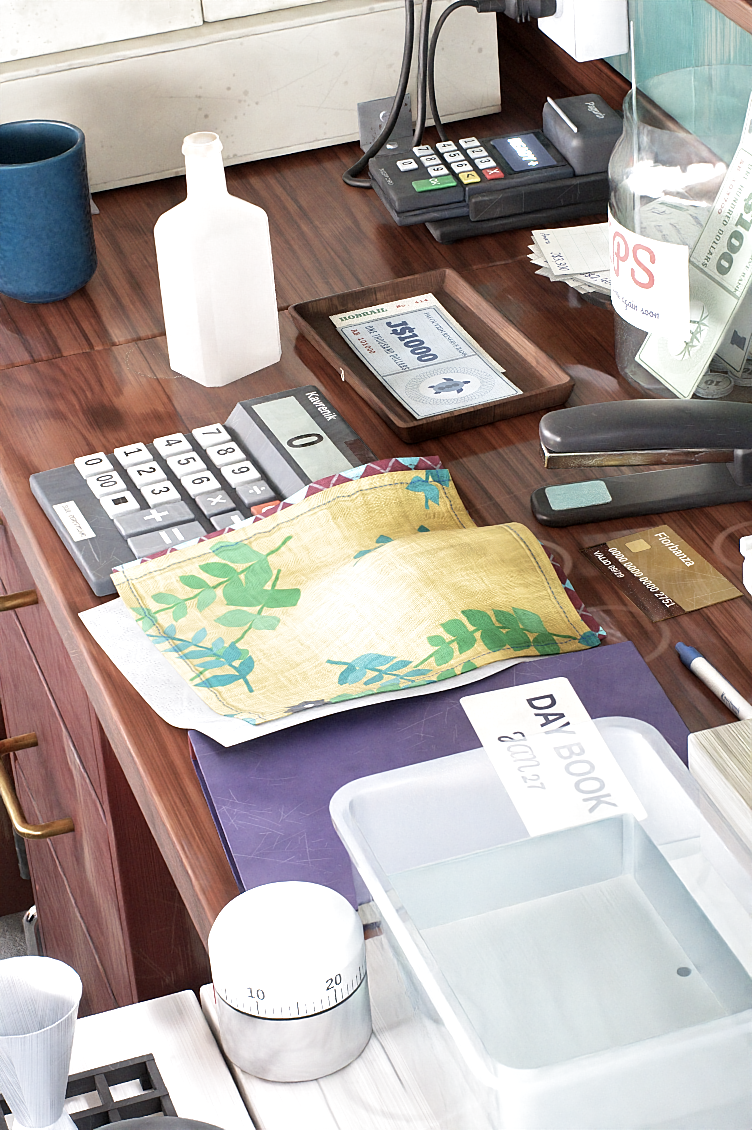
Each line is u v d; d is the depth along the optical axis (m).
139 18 2.013
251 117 2.053
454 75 2.088
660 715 1.403
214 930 1.152
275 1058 1.148
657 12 1.956
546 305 1.844
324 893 1.163
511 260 1.909
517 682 1.438
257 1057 1.152
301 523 1.587
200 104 2.036
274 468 1.639
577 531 1.596
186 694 1.480
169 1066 1.172
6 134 1.899
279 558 1.578
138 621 1.542
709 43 1.881
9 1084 1.055
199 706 1.468
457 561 1.501
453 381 1.748
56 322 1.877
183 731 1.454
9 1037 1.032
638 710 1.409
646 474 1.629
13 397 1.789
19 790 2.203
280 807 1.361
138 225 2.002
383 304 1.849
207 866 1.354
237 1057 1.160
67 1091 1.152
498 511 1.621
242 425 1.685
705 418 1.587
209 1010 1.203
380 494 1.598
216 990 1.157
